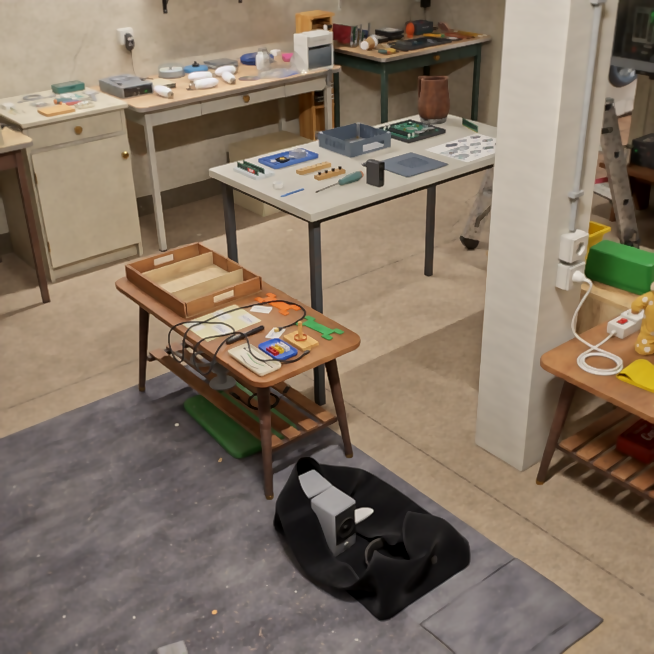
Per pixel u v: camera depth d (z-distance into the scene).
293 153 3.208
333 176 3.033
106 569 2.433
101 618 2.277
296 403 2.859
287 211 2.890
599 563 2.413
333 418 2.779
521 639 2.183
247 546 2.499
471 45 5.227
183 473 2.800
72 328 3.693
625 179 4.001
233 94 4.307
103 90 4.242
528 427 2.696
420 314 3.723
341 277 4.064
